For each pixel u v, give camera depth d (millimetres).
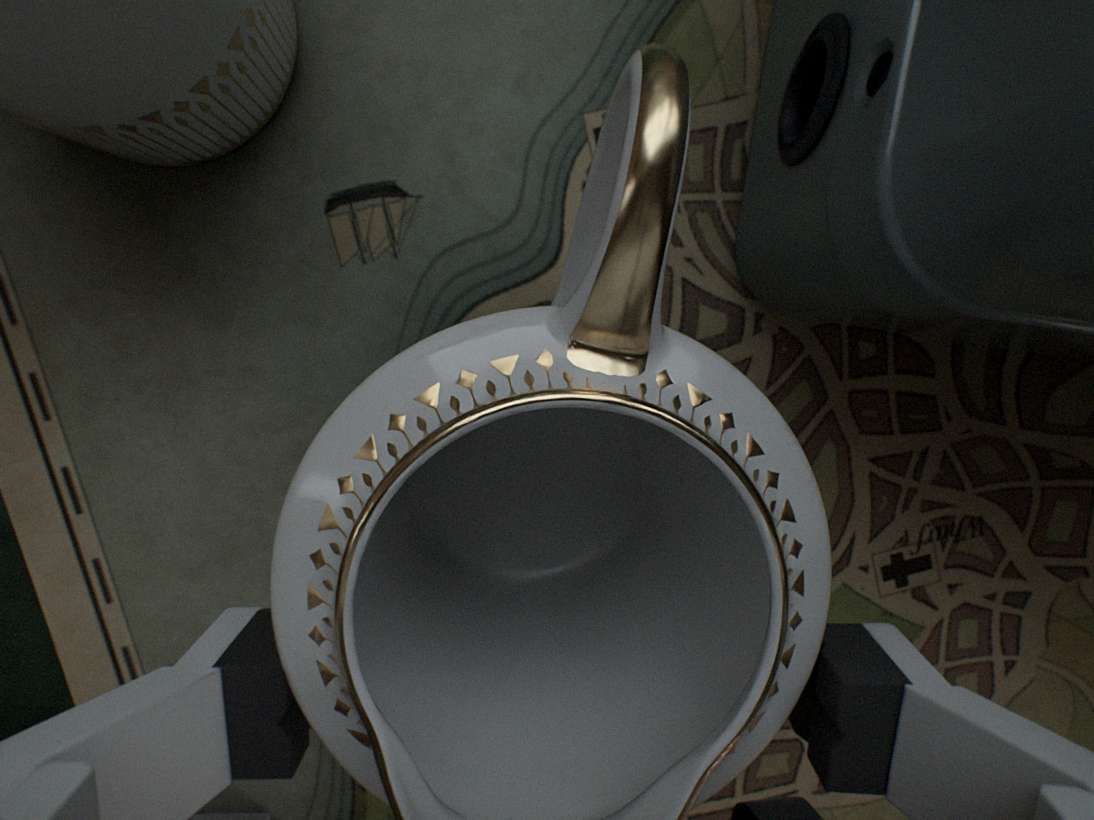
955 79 92
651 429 152
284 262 164
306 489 81
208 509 168
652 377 81
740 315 175
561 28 164
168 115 127
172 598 169
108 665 169
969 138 88
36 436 162
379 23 160
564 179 168
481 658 130
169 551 168
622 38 166
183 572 169
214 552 169
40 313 160
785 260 142
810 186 128
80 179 158
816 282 135
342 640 76
